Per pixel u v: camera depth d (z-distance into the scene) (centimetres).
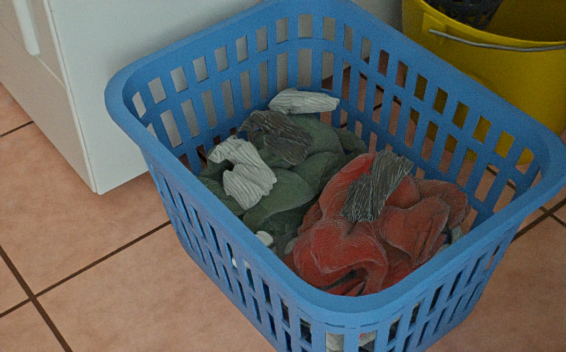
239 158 109.4
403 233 97.8
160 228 124.1
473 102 103.7
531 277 115.9
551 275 116.1
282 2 117.8
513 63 114.4
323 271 98.1
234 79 119.0
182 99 114.6
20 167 133.7
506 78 116.8
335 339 98.7
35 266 119.3
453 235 104.7
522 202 89.3
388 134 119.1
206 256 110.0
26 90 130.5
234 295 109.5
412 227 98.0
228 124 122.3
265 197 107.1
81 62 108.4
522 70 115.0
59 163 134.2
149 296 115.1
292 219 111.8
